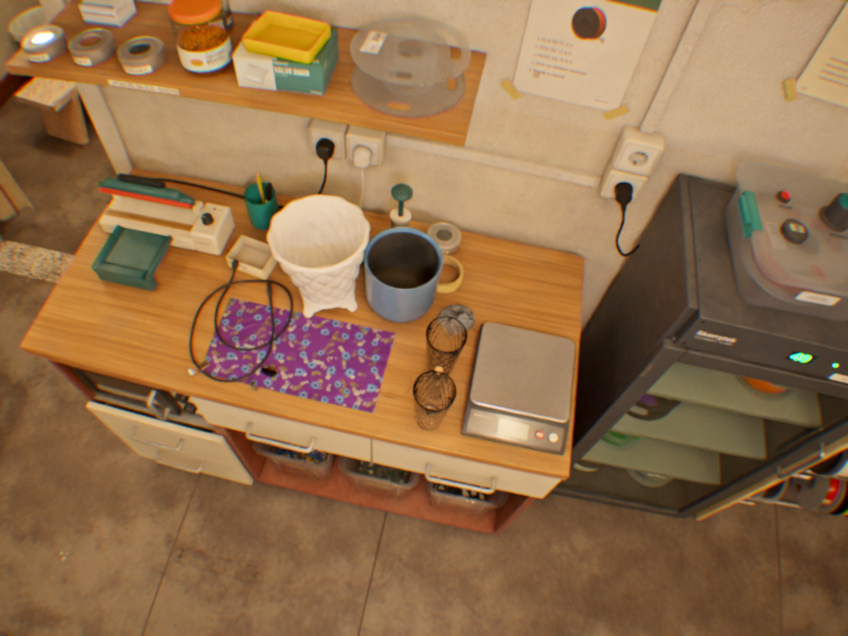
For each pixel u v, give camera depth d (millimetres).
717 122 1057
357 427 1133
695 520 1934
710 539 1902
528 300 1325
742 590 1815
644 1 891
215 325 1216
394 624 1694
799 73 930
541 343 1215
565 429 1133
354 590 1737
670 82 994
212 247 1286
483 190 1344
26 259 2256
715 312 969
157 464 1882
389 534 1836
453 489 1778
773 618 1770
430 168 1318
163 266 1291
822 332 968
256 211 1307
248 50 887
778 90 969
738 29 895
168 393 1334
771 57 920
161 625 1624
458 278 1311
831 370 1010
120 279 1229
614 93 1052
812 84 932
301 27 924
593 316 1630
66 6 1041
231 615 1663
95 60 934
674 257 1082
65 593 1634
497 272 1359
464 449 1128
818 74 913
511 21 977
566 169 1230
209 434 1444
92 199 2454
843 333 971
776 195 981
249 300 1263
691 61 965
